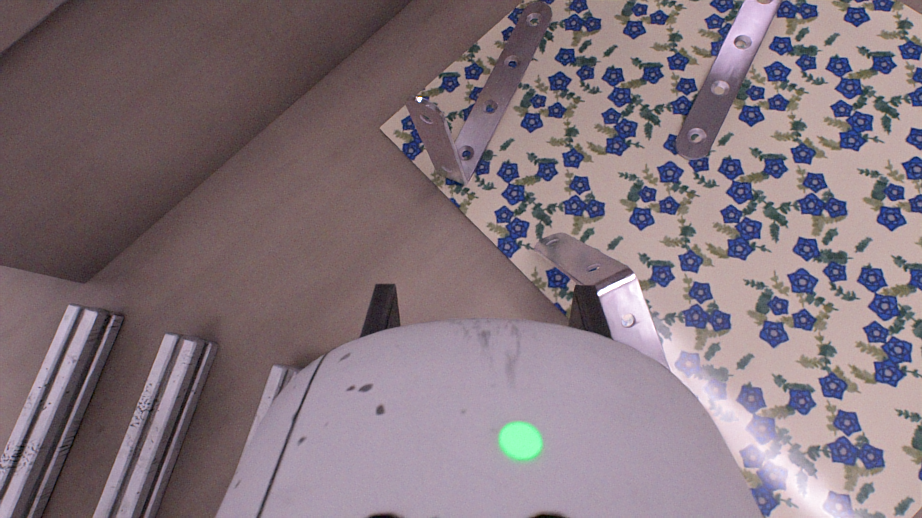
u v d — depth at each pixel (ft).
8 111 0.657
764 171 0.811
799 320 0.747
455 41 0.975
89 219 0.862
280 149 0.973
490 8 0.983
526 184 0.868
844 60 0.838
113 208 0.880
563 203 0.849
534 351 0.209
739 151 0.826
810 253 0.768
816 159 0.803
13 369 0.938
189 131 0.873
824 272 0.758
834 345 0.731
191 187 0.969
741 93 0.851
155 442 0.789
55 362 0.856
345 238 0.903
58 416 0.841
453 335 0.219
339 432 0.185
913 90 0.808
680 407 0.208
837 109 0.819
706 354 0.754
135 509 0.774
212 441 0.844
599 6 0.937
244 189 0.962
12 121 0.668
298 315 0.879
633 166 0.847
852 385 0.714
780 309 0.754
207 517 0.813
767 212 0.794
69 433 0.868
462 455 0.165
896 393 0.703
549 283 0.818
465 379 0.193
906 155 0.784
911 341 0.717
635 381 0.207
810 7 0.872
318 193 0.935
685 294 0.781
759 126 0.831
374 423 0.182
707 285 0.779
